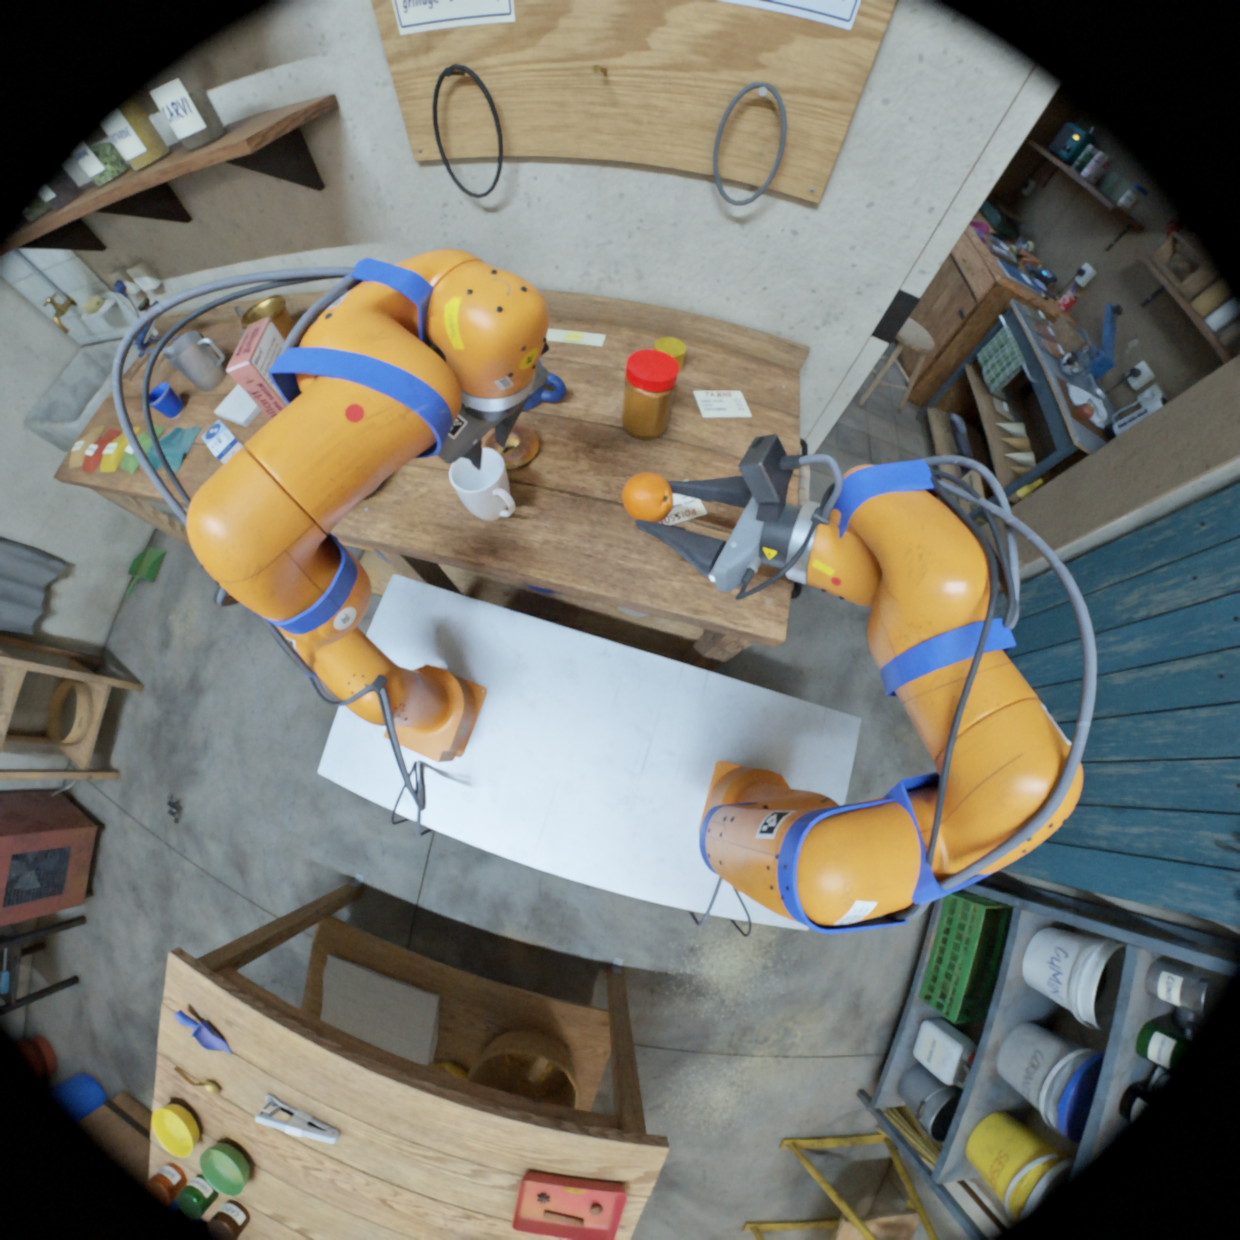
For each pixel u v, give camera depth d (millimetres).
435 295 224
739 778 594
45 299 640
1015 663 1109
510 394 306
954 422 1757
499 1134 455
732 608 634
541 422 722
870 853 199
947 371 1641
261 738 1364
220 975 553
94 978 977
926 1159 732
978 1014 963
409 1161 424
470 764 662
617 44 294
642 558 652
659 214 554
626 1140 462
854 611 1559
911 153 330
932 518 223
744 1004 1157
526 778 659
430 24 272
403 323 236
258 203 539
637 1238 829
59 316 693
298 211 571
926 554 212
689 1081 1066
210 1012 475
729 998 1165
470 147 457
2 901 698
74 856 1015
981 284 1205
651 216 561
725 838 334
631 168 480
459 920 1230
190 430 735
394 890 1246
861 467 288
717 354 791
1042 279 1120
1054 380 926
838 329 673
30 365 774
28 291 639
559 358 773
